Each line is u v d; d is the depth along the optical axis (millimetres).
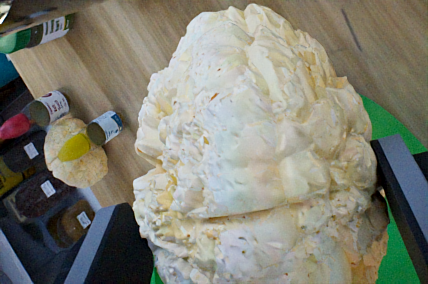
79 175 541
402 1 348
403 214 81
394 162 93
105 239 102
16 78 2206
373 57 372
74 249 109
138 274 110
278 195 86
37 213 1827
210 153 87
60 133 549
